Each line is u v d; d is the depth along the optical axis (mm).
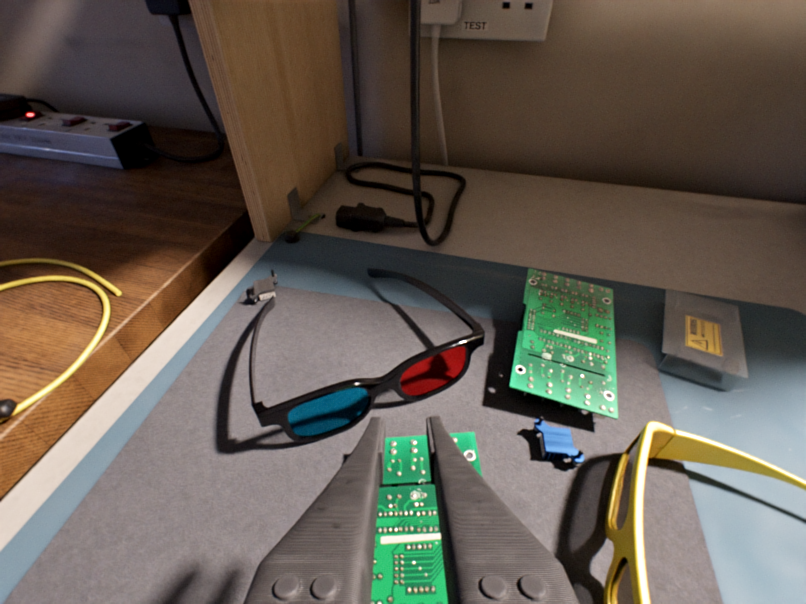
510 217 454
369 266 390
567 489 232
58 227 454
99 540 216
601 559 206
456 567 76
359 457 113
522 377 263
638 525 180
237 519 223
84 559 210
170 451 252
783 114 444
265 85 366
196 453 251
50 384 292
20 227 455
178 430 263
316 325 330
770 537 215
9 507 234
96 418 276
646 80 459
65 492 238
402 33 497
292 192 443
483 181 518
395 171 543
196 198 498
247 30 330
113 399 287
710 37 420
